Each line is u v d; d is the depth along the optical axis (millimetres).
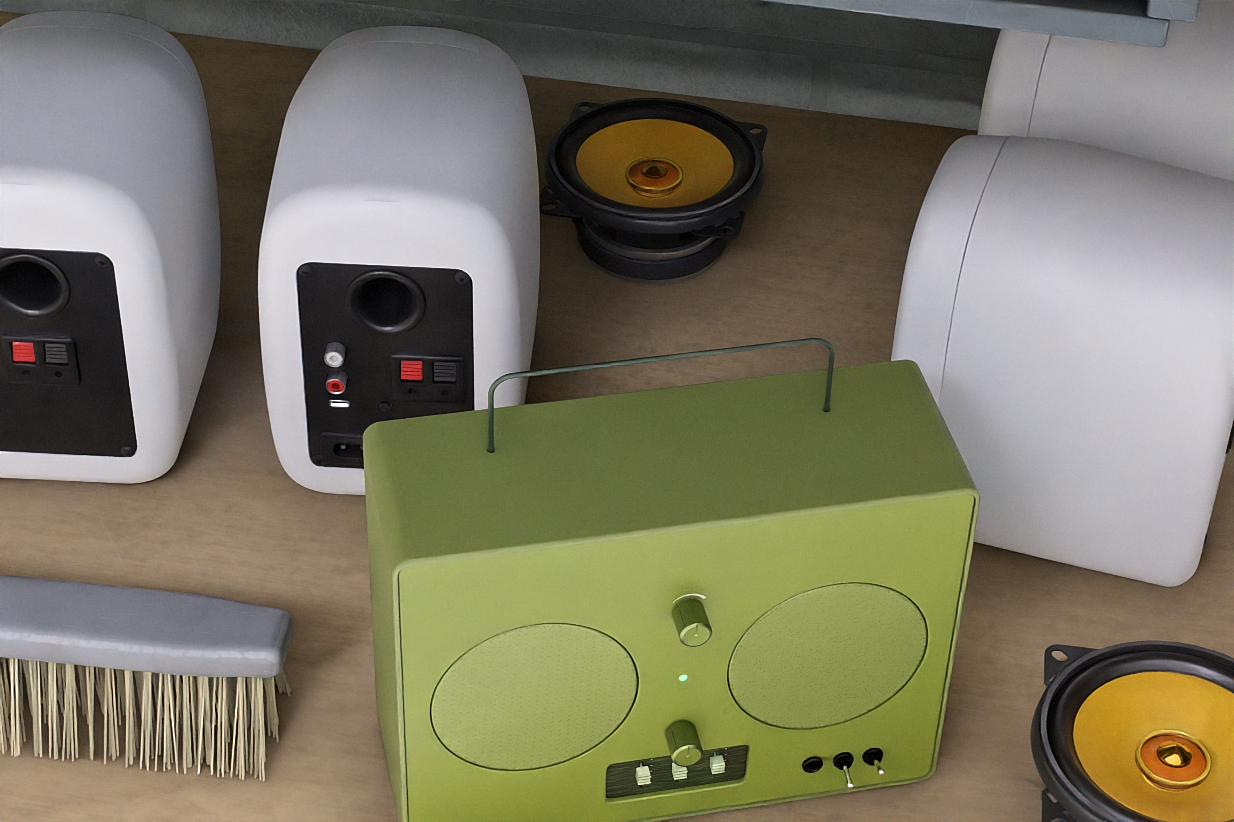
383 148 1032
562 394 1179
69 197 1016
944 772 1005
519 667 906
